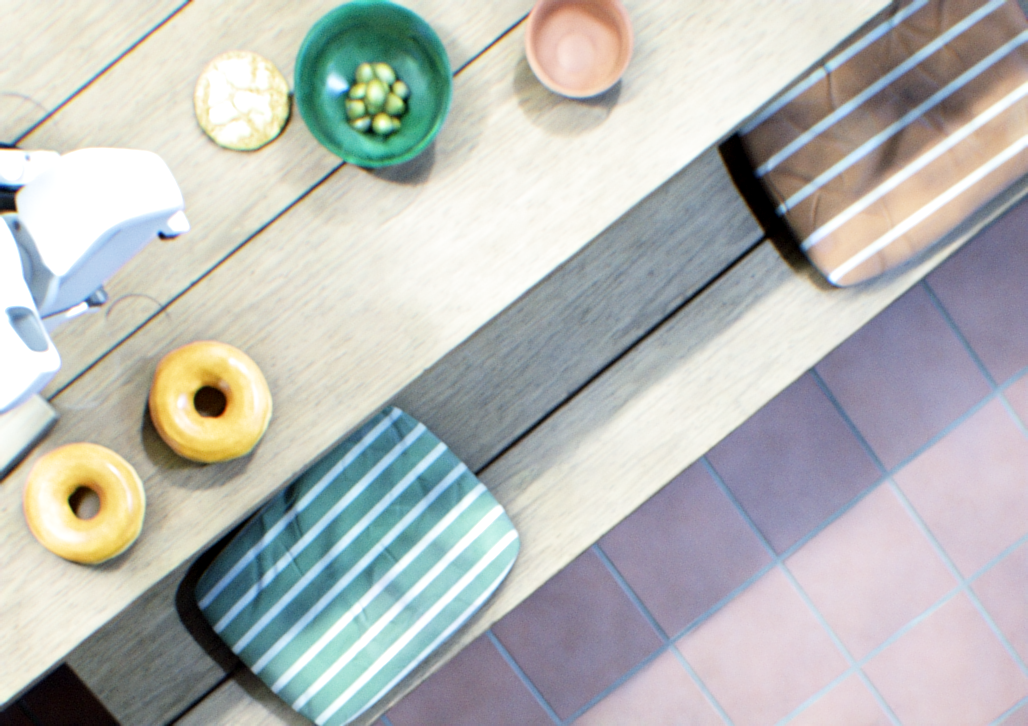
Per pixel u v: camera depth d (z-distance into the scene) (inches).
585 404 59.32
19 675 47.75
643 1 45.56
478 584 58.24
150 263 46.01
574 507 59.94
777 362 59.46
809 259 57.98
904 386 77.40
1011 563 79.15
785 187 56.77
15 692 47.85
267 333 46.51
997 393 77.71
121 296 46.12
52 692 77.56
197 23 45.00
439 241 46.35
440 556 57.60
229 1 44.95
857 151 56.29
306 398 46.88
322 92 44.79
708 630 78.86
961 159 56.36
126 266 45.99
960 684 80.04
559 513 59.94
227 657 60.14
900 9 55.52
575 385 59.20
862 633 79.32
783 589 78.73
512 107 45.84
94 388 46.49
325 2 45.10
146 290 46.13
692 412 59.59
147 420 46.73
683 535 78.01
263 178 45.80
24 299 32.12
